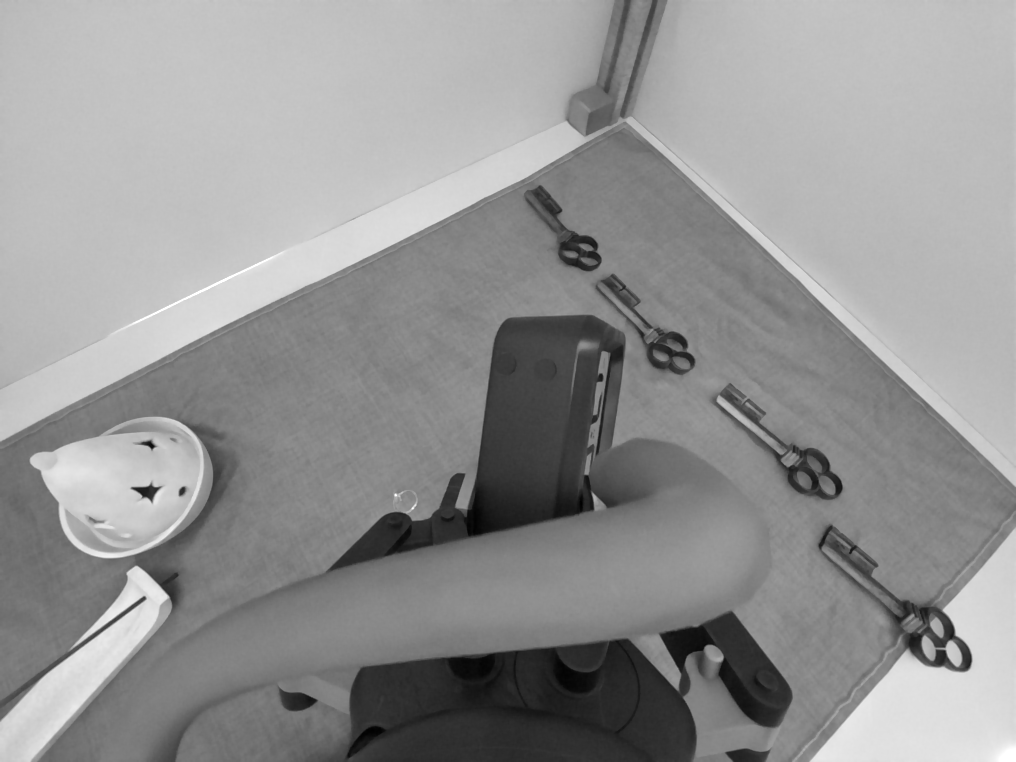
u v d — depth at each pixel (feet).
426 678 0.345
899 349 1.455
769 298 1.538
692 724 0.331
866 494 1.283
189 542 1.159
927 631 1.102
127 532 1.018
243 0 0.944
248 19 0.975
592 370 0.548
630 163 1.773
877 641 1.131
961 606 1.174
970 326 1.248
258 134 1.182
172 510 1.059
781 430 1.351
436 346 1.416
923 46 1.027
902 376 1.446
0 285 1.091
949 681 1.103
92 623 1.076
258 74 1.072
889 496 1.283
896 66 1.088
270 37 1.026
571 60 1.619
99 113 0.948
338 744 1.005
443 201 1.658
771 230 1.624
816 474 1.254
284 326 1.422
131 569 1.049
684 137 1.726
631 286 1.538
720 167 1.663
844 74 1.188
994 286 1.154
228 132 1.134
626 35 1.548
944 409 1.404
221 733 1.002
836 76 1.206
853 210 1.352
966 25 0.951
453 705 0.327
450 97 1.444
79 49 0.852
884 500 1.278
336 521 1.196
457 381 1.371
